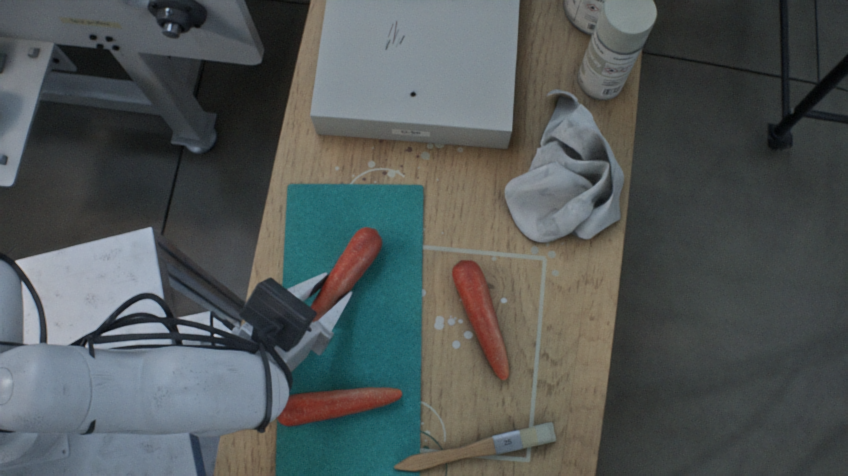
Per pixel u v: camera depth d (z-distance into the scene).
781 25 1.965
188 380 0.772
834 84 1.643
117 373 0.756
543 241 1.146
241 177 2.020
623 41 1.028
